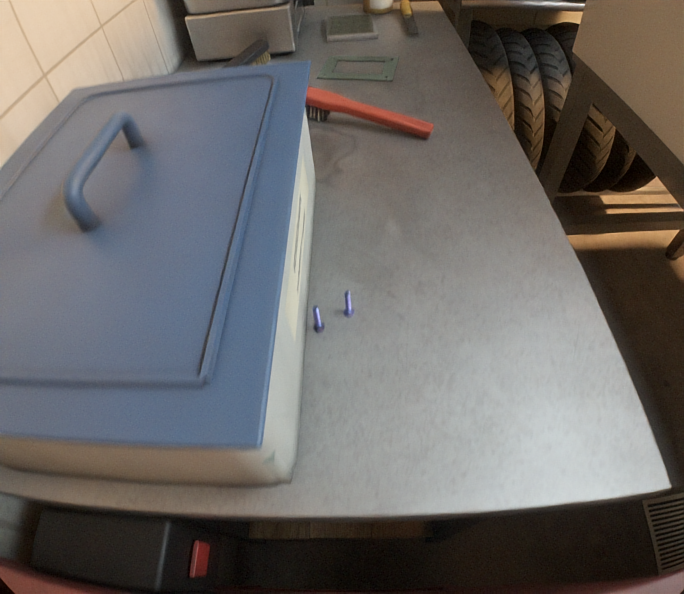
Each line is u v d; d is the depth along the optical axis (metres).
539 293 0.348
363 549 0.916
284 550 0.922
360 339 0.330
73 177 0.218
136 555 0.242
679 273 1.379
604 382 0.292
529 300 0.344
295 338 0.276
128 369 0.173
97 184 0.266
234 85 0.349
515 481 0.253
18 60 0.343
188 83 0.359
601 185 1.343
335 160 0.494
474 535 0.918
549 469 0.256
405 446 0.273
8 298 0.204
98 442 0.153
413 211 0.426
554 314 0.334
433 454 0.269
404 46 0.717
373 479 0.261
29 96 0.363
